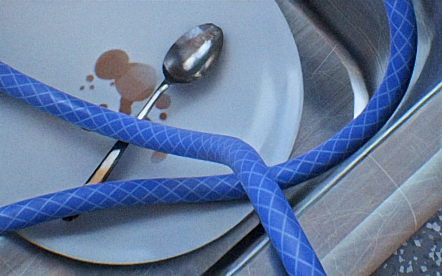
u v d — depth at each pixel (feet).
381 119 2.203
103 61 2.380
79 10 2.412
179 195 2.258
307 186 2.370
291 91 2.375
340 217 1.781
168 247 2.236
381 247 1.769
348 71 2.470
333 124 2.426
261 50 2.418
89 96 2.355
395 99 2.189
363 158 1.820
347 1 2.367
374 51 2.390
